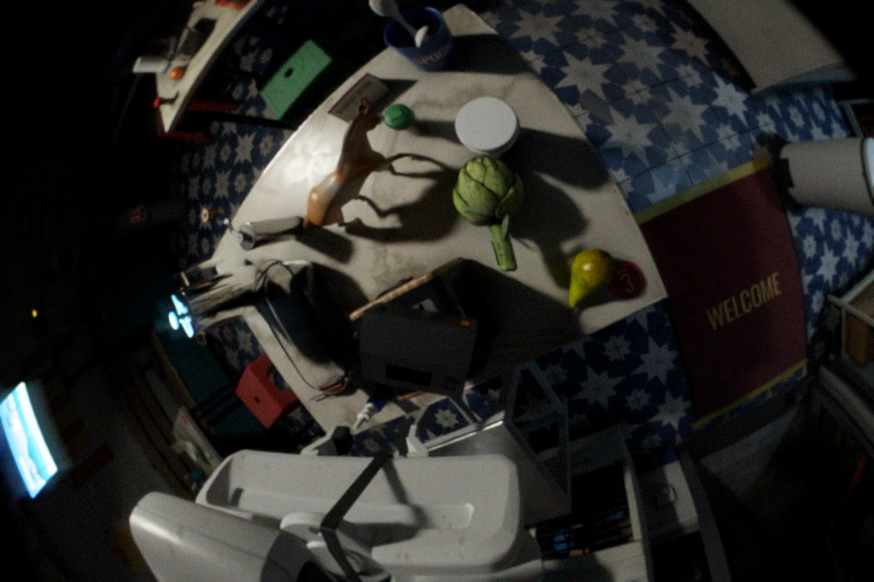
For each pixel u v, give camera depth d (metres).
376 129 0.384
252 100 0.989
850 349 0.607
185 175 1.284
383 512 0.137
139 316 1.294
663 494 1.087
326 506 0.139
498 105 0.262
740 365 1.032
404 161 0.402
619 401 1.281
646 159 0.828
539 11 0.608
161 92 0.356
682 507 0.994
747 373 1.033
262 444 1.945
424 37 0.221
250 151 1.140
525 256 0.428
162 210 1.199
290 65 0.548
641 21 0.502
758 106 0.498
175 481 1.400
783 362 0.940
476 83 0.322
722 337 1.015
